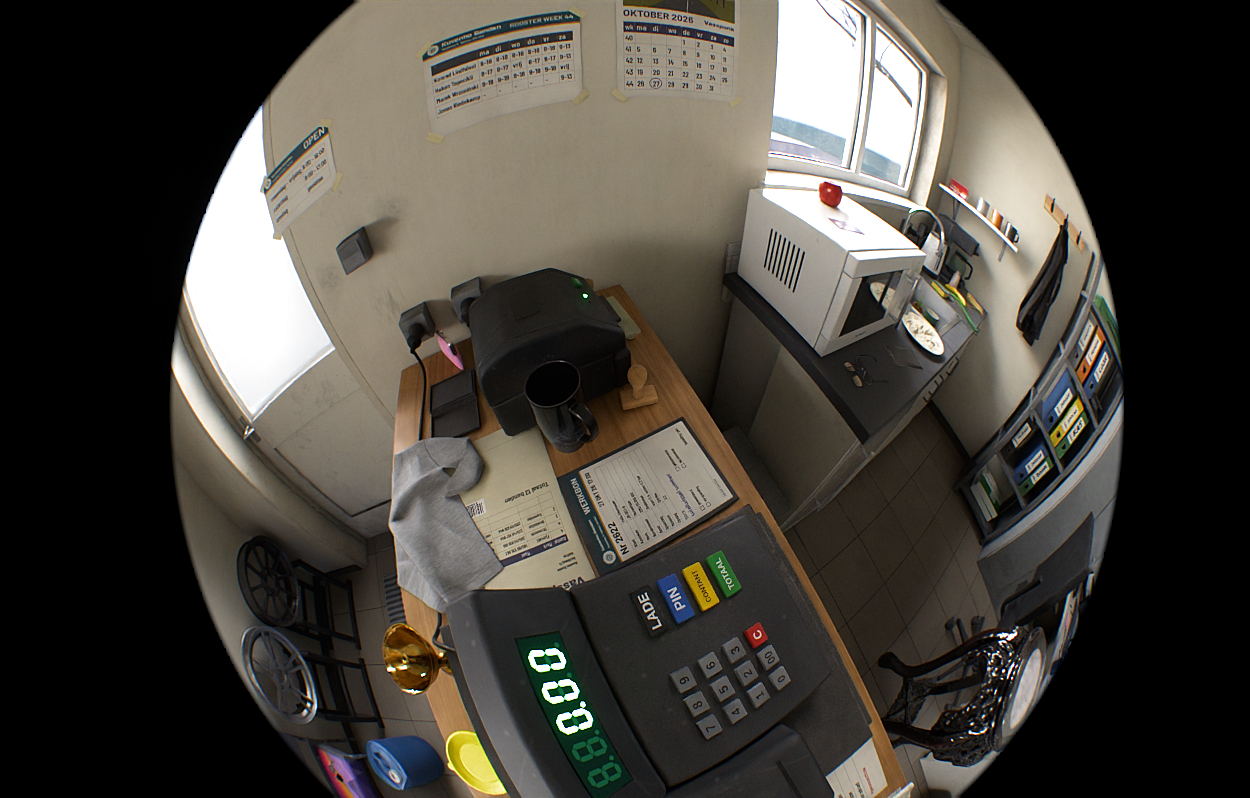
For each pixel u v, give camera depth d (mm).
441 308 612
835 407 662
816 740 175
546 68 345
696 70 435
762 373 954
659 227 729
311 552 825
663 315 949
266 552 482
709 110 525
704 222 765
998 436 1029
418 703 764
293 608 526
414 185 393
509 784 146
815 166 857
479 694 134
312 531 770
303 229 270
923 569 1113
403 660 199
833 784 164
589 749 131
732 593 260
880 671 856
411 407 563
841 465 737
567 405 413
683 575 269
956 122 577
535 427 535
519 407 479
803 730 187
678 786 139
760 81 480
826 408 693
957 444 1504
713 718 180
